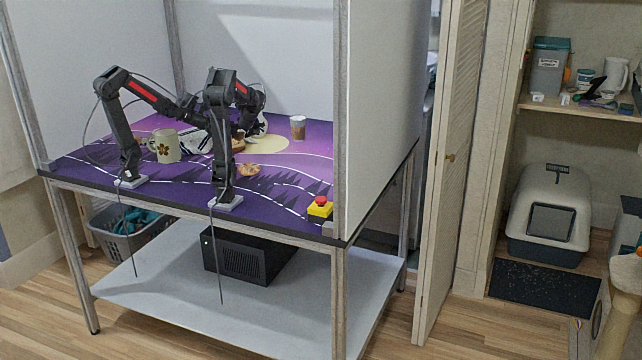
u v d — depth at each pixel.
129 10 2.350
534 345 2.355
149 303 2.305
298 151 2.165
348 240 1.579
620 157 3.039
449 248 2.450
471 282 2.614
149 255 2.643
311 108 2.506
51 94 2.045
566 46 2.616
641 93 2.512
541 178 2.947
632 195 3.103
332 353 1.801
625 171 3.061
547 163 3.103
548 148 3.193
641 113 2.480
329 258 2.604
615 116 2.502
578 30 2.845
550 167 3.078
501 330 2.447
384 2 1.478
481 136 2.279
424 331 2.295
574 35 2.864
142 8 2.423
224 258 2.428
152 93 1.829
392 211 2.936
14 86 1.875
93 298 2.396
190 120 1.970
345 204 1.489
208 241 2.423
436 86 1.793
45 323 2.520
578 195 2.758
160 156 2.058
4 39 1.787
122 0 2.300
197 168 2.024
